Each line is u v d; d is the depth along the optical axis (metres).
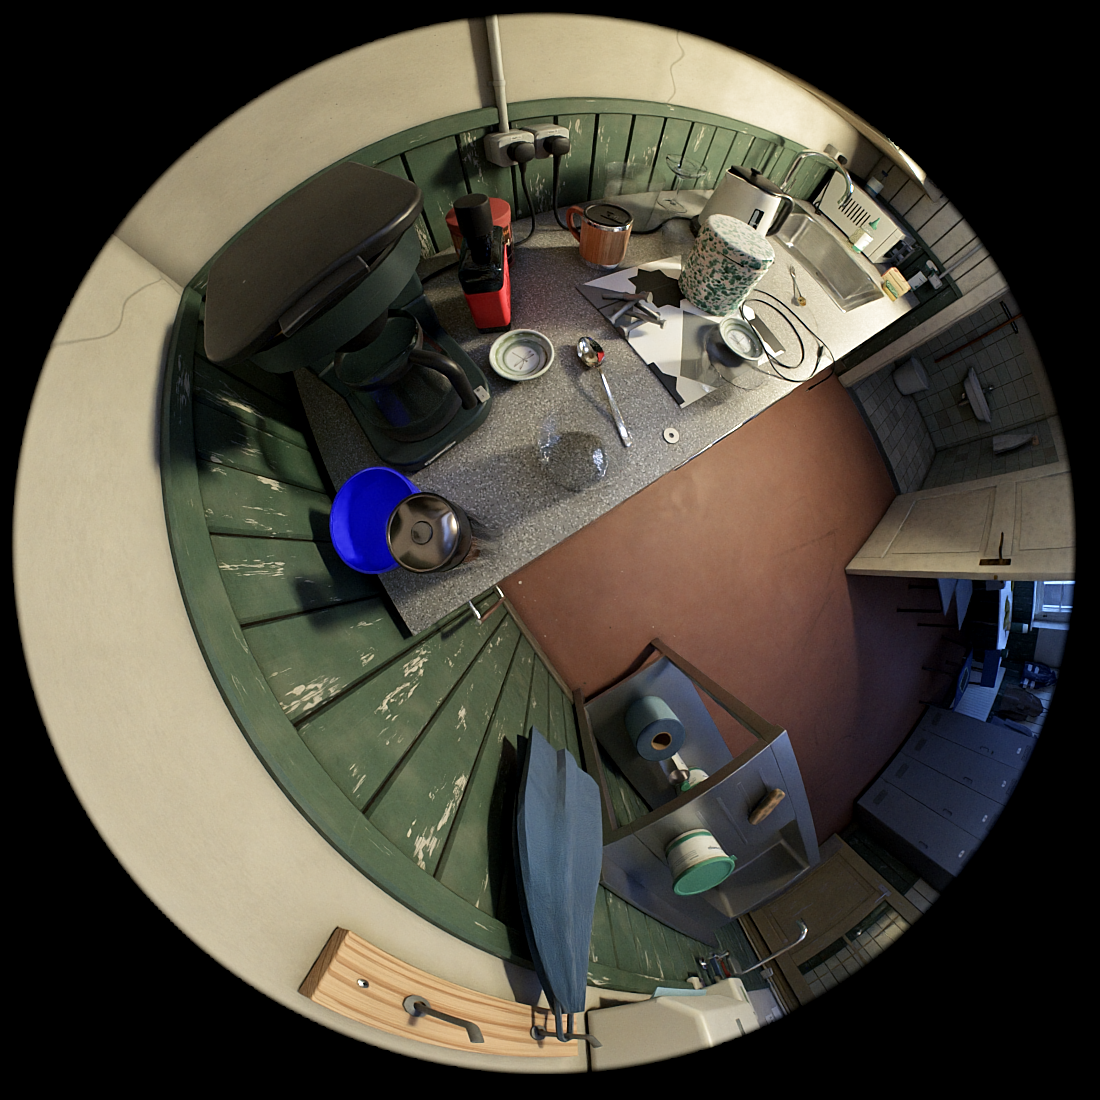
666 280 0.459
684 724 1.127
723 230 0.291
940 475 1.155
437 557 0.247
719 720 1.319
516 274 0.465
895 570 0.946
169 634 0.115
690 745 1.122
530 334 0.440
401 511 0.249
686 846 0.412
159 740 0.066
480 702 0.550
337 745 0.217
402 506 0.249
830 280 0.628
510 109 0.175
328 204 0.116
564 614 1.347
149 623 0.099
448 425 0.414
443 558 0.247
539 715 0.794
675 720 0.934
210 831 0.059
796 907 0.790
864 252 0.454
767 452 1.361
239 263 0.116
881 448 1.350
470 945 0.126
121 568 0.085
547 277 0.464
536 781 0.382
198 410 0.210
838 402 1.367
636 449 0.451
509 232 0.381
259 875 0.064
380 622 0.419
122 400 0.088
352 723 0.253
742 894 0.504
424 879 0.161
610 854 0.455
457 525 0.248
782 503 1.351
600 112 0.203
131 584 0.092
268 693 0.172
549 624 1.347
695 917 0.435
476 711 0.512
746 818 0.452
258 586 0.235
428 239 0.426
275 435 0.376
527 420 0.454
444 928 0.127
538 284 0.463
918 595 1.313
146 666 0.083
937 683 1.269
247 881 0.052
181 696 0.102
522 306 0.462
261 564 0.253
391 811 0.213
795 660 1.322
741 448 1.363
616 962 0.184
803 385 1.372
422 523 0.247
